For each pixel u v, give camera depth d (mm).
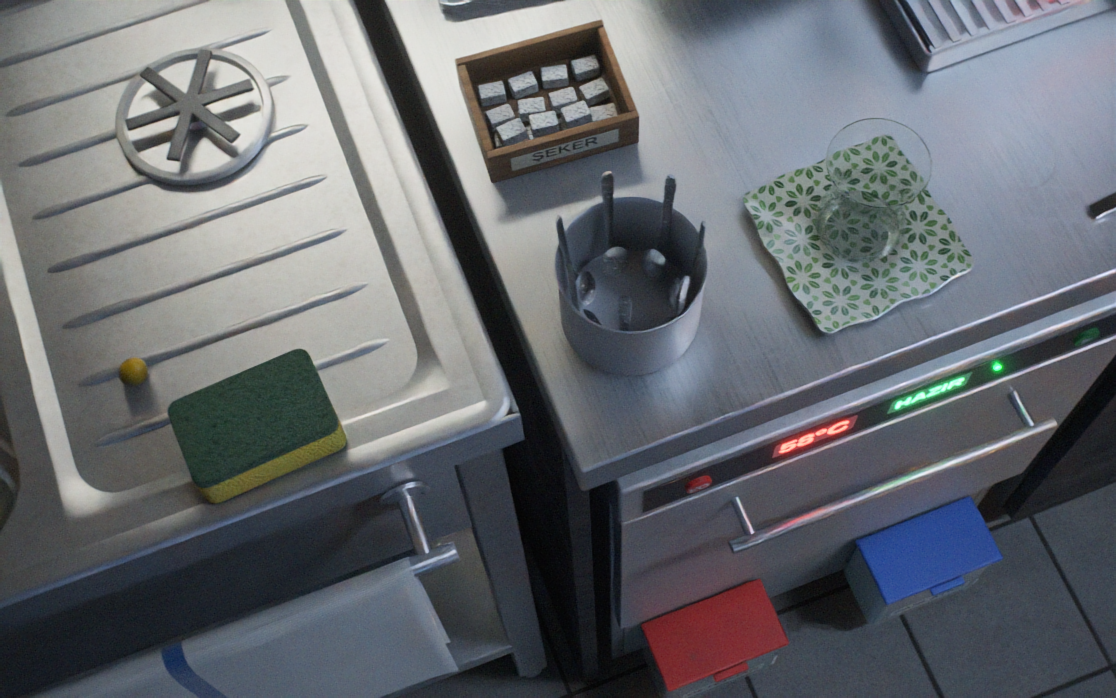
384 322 970
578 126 983
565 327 939
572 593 1392
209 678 962
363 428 933
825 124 1016
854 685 1749
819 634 1775
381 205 998
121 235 1003
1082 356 1242
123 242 997
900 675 1752
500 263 980
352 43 1052
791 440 1136
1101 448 1550
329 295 976
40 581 897
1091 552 1805
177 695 971
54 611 933
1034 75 1027
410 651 1096
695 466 1110
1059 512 1827
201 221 1003
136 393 955
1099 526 1818
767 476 1208
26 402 947
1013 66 1031
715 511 1244
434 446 928
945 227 970
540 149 984
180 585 994
